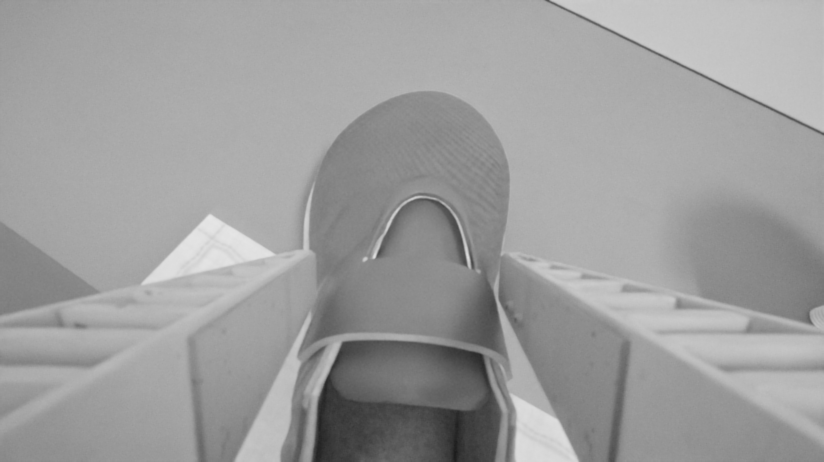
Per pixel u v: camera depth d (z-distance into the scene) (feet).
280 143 0.655
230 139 0.647
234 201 0.601
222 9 0.773
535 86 0.784
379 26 0.805
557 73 0.807
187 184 0.604
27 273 0.521
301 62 0.738
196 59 0.711
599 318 0.203
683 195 0.709
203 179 0.610
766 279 0.653
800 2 0.701
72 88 0.653
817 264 0.679
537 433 0.508
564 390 0.237
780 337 0.171
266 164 0.635
